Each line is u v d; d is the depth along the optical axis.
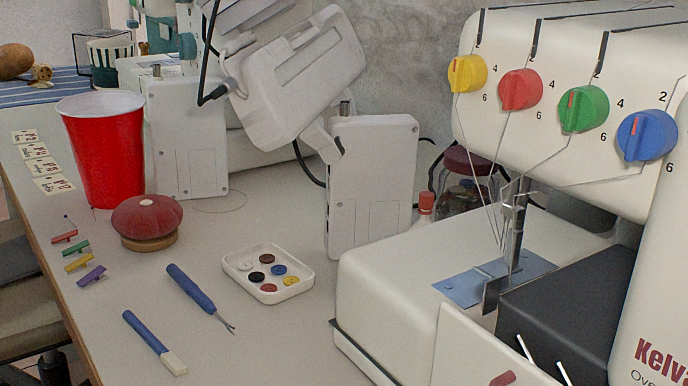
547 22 0.314
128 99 0.721
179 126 0.689
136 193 0.709
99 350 0.480
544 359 0.377
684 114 0.249
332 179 0.575
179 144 0.698
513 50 0.323
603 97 0.281
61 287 0.557
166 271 0.586
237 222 0.682
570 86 0.298
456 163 0.638
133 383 0.448
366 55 1.087
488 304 0.393
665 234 0.264
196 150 0.707
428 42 0.949
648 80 0.266
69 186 0.752
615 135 0.284
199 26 0.730
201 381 0.452
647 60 0.267
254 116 0.478
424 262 0.434
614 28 0.292
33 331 0.950
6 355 0.937
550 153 0.316
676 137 0.248
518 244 0.407
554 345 0.368
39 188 0.747
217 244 0.636
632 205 0.286
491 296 0.392
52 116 0.999
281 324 0.517
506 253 0.382
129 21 0.996
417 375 0.391
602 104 0.279
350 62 0.601
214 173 0.725
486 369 0.333
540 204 0.750
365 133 0.562
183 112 0.684
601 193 0.298
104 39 1.090
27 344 0.946
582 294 0.405
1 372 1.401
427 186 0.789
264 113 0.473
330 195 0.583
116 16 2.441
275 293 0.535
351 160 0.570
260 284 0.566
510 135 0.336
